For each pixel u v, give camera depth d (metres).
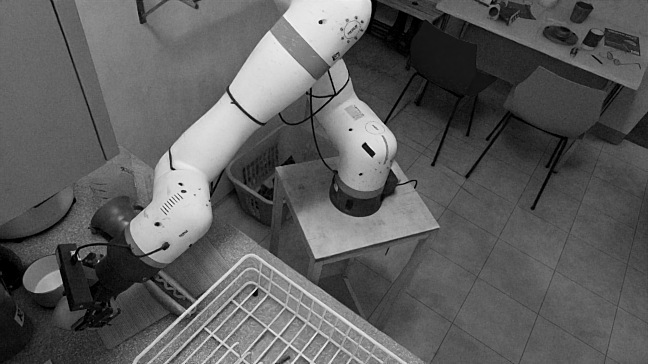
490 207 2.554
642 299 2.241
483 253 2.317
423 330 1.977
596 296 2.219
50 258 0.924
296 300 0.911
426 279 2.164
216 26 1.634
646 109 2.906
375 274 2.148
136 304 0.936
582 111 2.127
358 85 3.239
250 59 0.755
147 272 0.758
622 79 2.270
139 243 0.726
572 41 2.449
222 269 1.020
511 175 2.769
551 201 2.653
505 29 2.506
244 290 0.994
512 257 2.323
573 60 2.350
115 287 0.772
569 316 2.119
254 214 2.302
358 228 1.160
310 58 0.727
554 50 2.402
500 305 2.114
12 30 0.329
